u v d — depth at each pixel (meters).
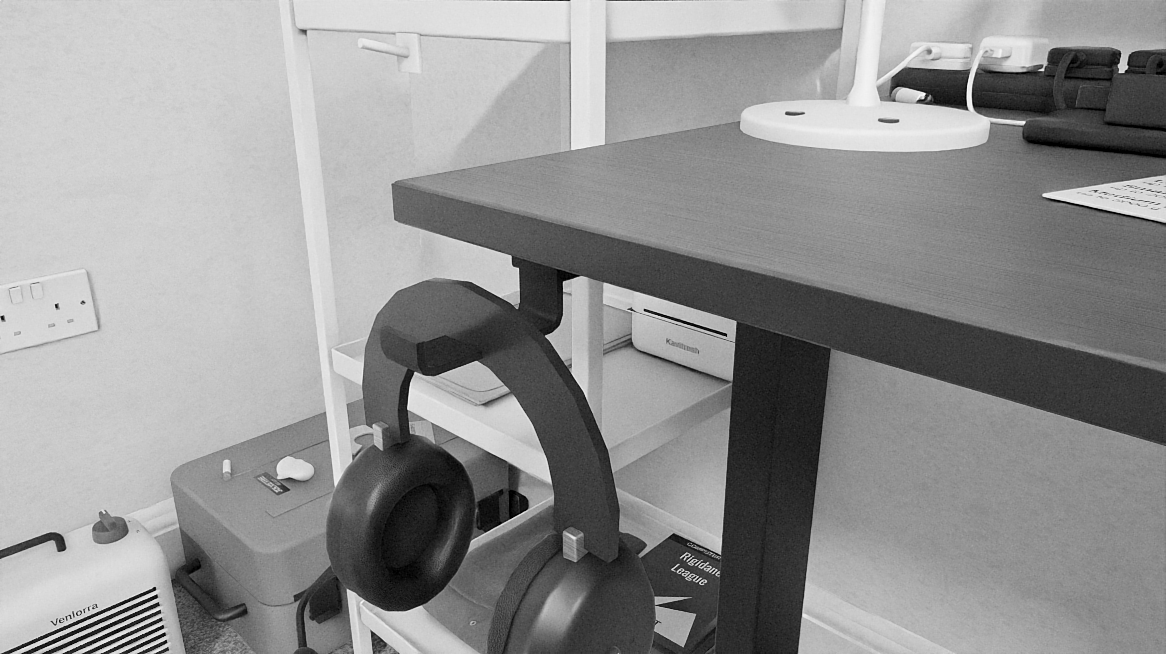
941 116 0.555
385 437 0.453
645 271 0.332
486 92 1.297
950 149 0.523
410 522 0.476
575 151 0.514
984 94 0.711
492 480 1.313
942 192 0.410
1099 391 0.231
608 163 0.478
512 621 0.362
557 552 0.373
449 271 1.477
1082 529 0.858
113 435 1.211
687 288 0.320
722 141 0.550
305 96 0.867
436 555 0.485
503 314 0.363
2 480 1.121
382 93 1.388
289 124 1.287
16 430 1.119
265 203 1.290
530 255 0.376
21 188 1.057
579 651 0.361
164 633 1.045
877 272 0.293
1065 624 0.895
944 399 0.923
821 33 0.913
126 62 1.108
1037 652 0.924
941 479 0.949
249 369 1.337
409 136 1.445
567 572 0.360
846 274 0.290
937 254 0.313
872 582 1.046
